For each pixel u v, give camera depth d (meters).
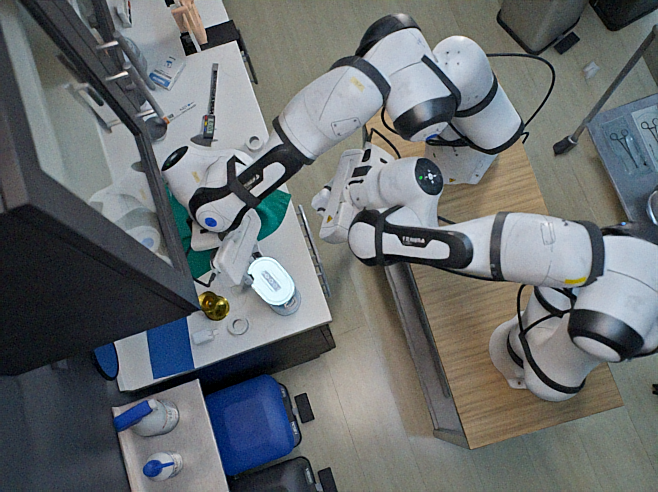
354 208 1.345
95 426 1.390
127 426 1.305
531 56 1.494
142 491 1.487
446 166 1.687
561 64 2.785
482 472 2.426
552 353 1.242
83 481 1.258
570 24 2.760
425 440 2.456
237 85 1.816
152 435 1.433
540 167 2.686
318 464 2.447
